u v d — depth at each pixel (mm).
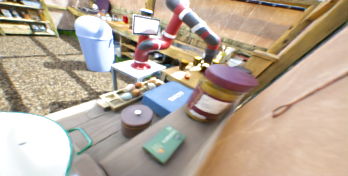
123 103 494
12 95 1292
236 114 506
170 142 162
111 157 142
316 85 190
